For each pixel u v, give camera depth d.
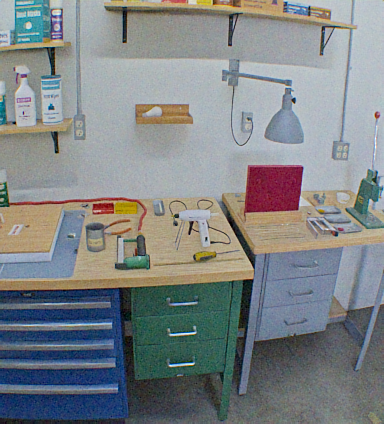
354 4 1.977
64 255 1.564
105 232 1.741
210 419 1.901
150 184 2.152
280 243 1.702
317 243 1.736
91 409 1.728
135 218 1.925
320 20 1.783
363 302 2.773
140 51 1.901
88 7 1.778
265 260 1.761
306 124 2.196
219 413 1.918
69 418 1.732
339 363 2.267
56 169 2.026
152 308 1.557
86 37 1.827
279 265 1.780
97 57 1.872
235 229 2.253
